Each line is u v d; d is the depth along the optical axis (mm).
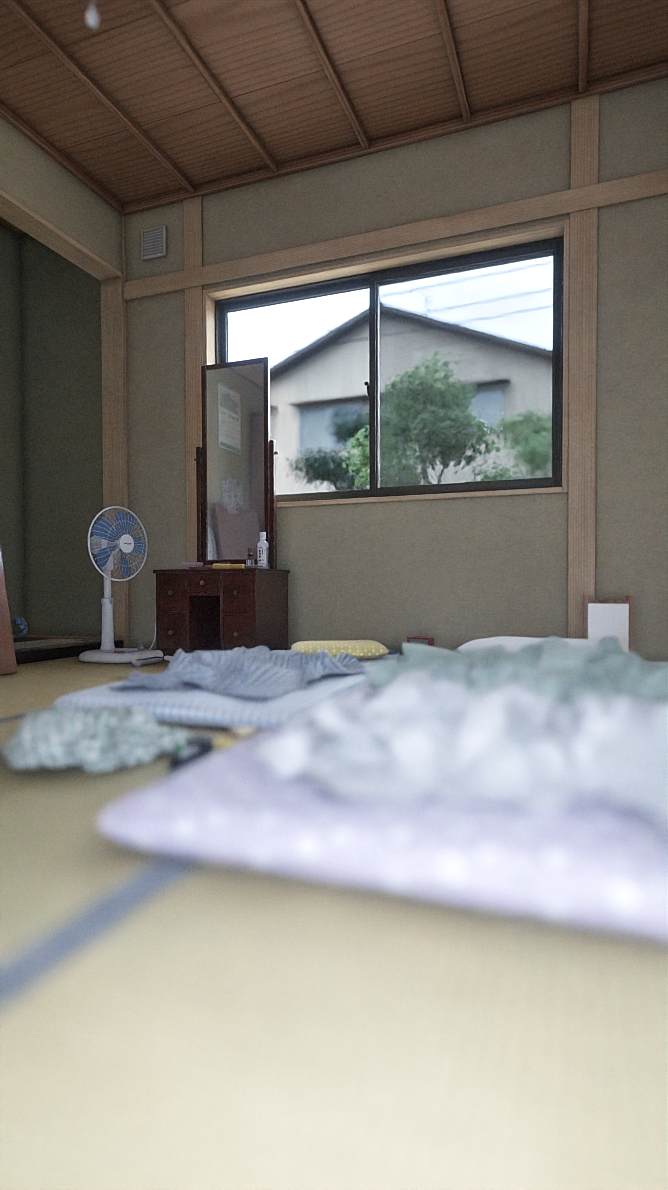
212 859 778
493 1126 408
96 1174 376
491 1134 402
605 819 747
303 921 654
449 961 585
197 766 968
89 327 3573
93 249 3270
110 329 3487
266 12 2307
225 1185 369
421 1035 489
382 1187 367
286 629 3141
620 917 611
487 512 2830
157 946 611
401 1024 501
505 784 742
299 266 3113
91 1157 387
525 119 2749
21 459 3751
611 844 680
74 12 2309
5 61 2522
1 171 2756
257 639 2857
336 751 982
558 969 573
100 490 3566
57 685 2248
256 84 2630
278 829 747
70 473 3637
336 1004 525
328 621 3102
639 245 2603
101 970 573
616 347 2638
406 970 571
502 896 649
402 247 2944
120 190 3321
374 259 2983
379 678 1558
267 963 582
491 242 2820
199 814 788
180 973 568
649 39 2432
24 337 3737
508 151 2775
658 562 2596
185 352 3345
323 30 2380
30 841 865
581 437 2679
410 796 807
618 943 614
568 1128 407
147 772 1183
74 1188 368
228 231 3258
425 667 1672
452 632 2892
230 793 849
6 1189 368
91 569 3597
